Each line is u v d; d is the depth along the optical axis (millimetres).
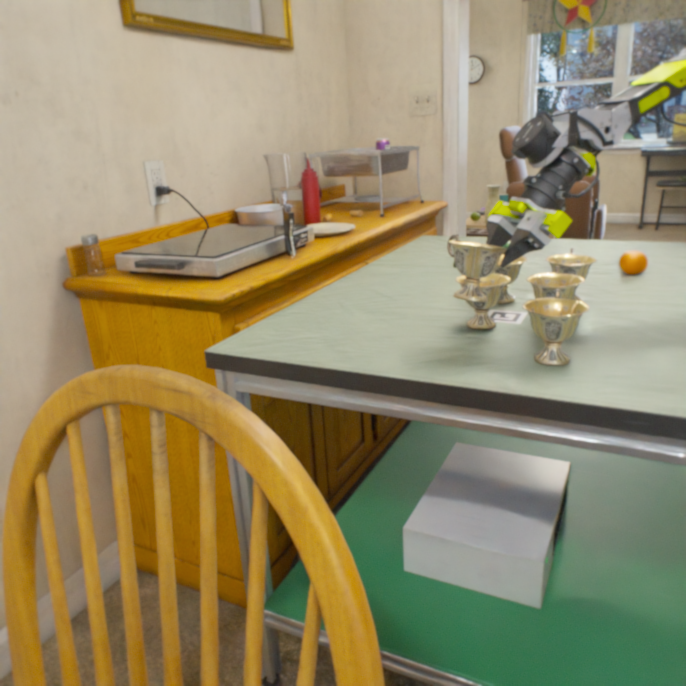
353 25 2456
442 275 1475
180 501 1517
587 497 1511
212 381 1328
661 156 6150
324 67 2367
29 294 1346
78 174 1425
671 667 1039
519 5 6275
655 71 949
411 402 912
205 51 1763
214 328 1274
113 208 1527
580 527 1403
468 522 1266
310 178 1881
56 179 1375
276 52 2074
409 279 1455
